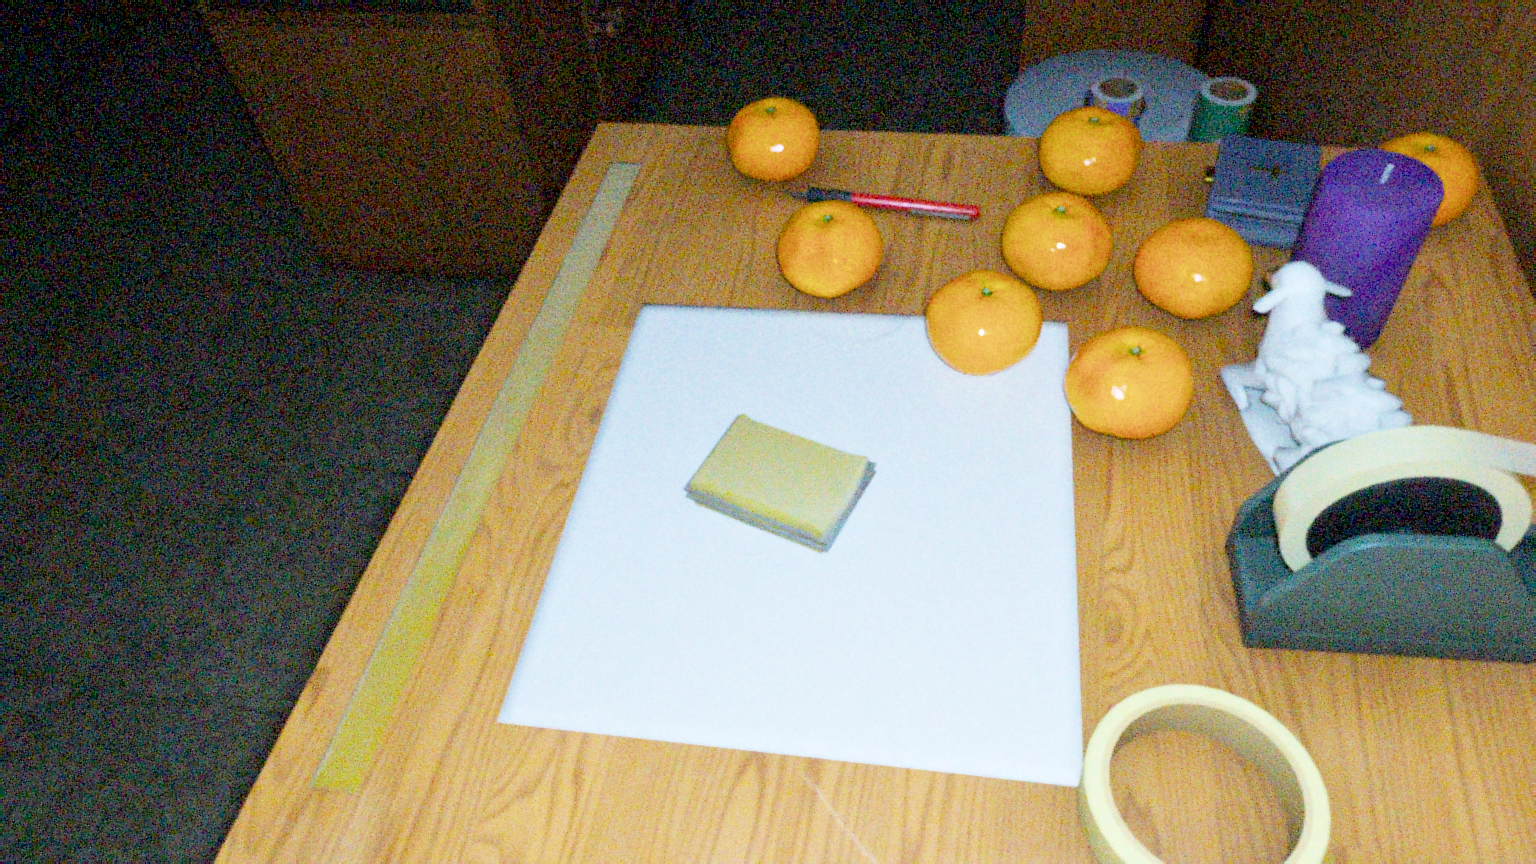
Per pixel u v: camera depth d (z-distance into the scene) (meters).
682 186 0.790
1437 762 0.463
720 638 0.533
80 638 1.650
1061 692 0.499
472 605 0.559
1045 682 0.503
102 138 2.639
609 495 0.600
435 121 1.881
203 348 2.081
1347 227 0.567
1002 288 0.612
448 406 1.918
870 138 0.810
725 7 2.815
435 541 0.589
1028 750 0.482
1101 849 0.439
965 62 2.536
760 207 0.765
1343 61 1.097
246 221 2.352
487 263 2.116
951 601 0.536
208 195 2.433
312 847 0.480
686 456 0.615
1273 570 0.512
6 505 1.849
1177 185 0.741
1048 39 1.921
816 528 0.548
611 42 2.248
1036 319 0.609
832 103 2.467
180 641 1.631
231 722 1.531
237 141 2.577
